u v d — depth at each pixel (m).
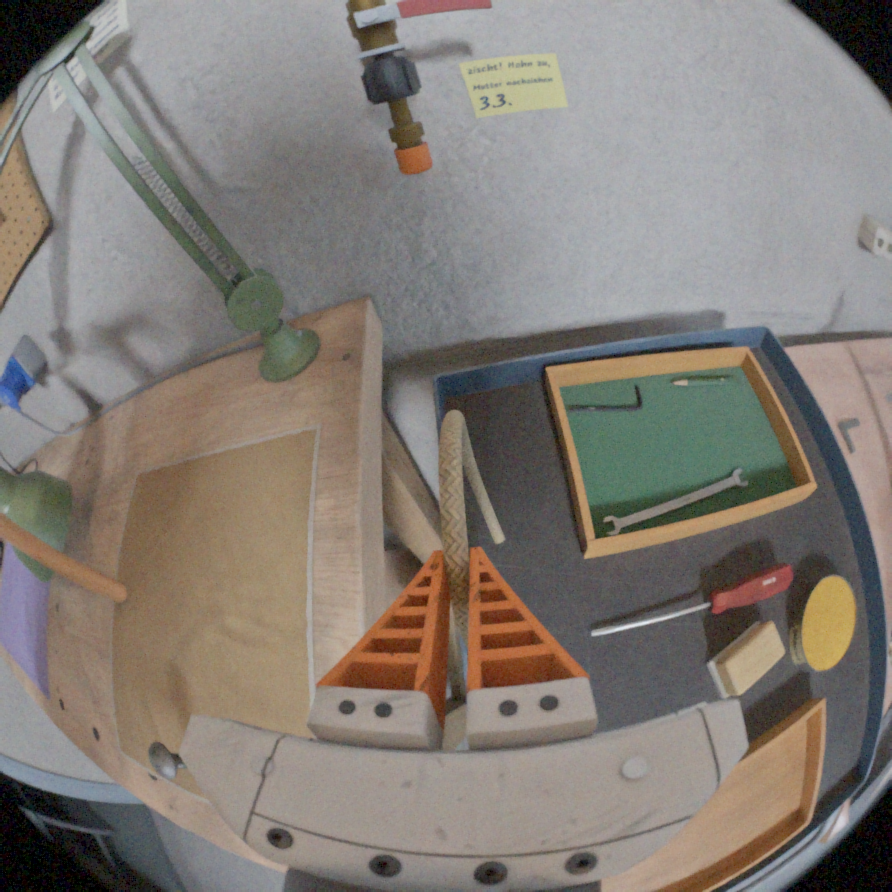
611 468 0.319
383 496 0.560
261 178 0.260
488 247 0.361
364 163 0.270
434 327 0.447
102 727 0.170
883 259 0.248
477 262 0.376
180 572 0.255
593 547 0.263
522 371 0.381
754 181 0.252
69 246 0.223
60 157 0.119
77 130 0.107
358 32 0.124
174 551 0.267
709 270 0.377
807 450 0.276
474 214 0.328
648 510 0.287
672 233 0.338
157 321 0.362
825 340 0.470
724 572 0.249
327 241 0.334
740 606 0.229
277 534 0.258
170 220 0.201
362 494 0.269
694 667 0.216
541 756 0.053
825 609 0.175
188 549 0.266
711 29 0.090
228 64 0.145
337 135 0.241
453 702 0.667
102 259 0.263
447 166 0.282
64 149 0.115
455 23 0.154
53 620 0.246
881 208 0.158
